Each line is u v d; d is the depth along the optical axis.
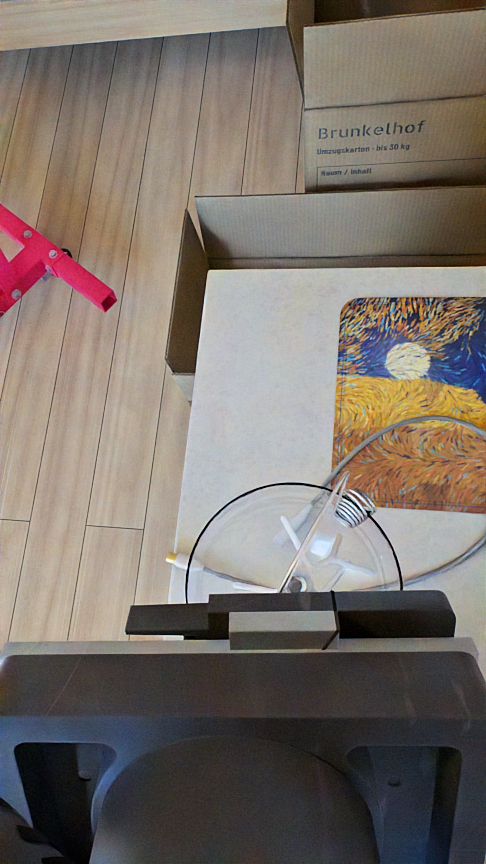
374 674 0.134
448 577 0.560
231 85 1.989
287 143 1.889
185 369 1.306
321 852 0.111
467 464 0.584
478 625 0.545
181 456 1.670
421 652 0.138
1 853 0.053
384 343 0.632
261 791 0.118
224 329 0.670
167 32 1.812
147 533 1.627
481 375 0.605
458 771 0.130
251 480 0.618
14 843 0.057
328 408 0.624
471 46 0.959
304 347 0.647
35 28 1.848
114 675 0.141
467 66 0.994
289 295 0.667
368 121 1.111
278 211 1.283
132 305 1.828
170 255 1.853
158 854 0.111
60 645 0.152
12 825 0.060
